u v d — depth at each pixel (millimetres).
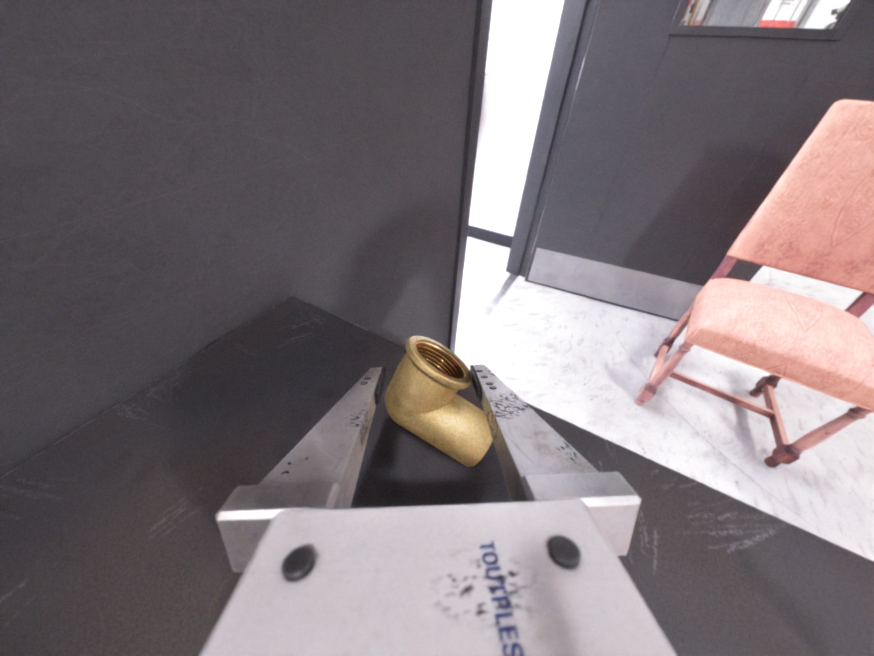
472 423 175
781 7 4539
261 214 369
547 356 1596
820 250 1075
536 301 1945
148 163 265
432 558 61
